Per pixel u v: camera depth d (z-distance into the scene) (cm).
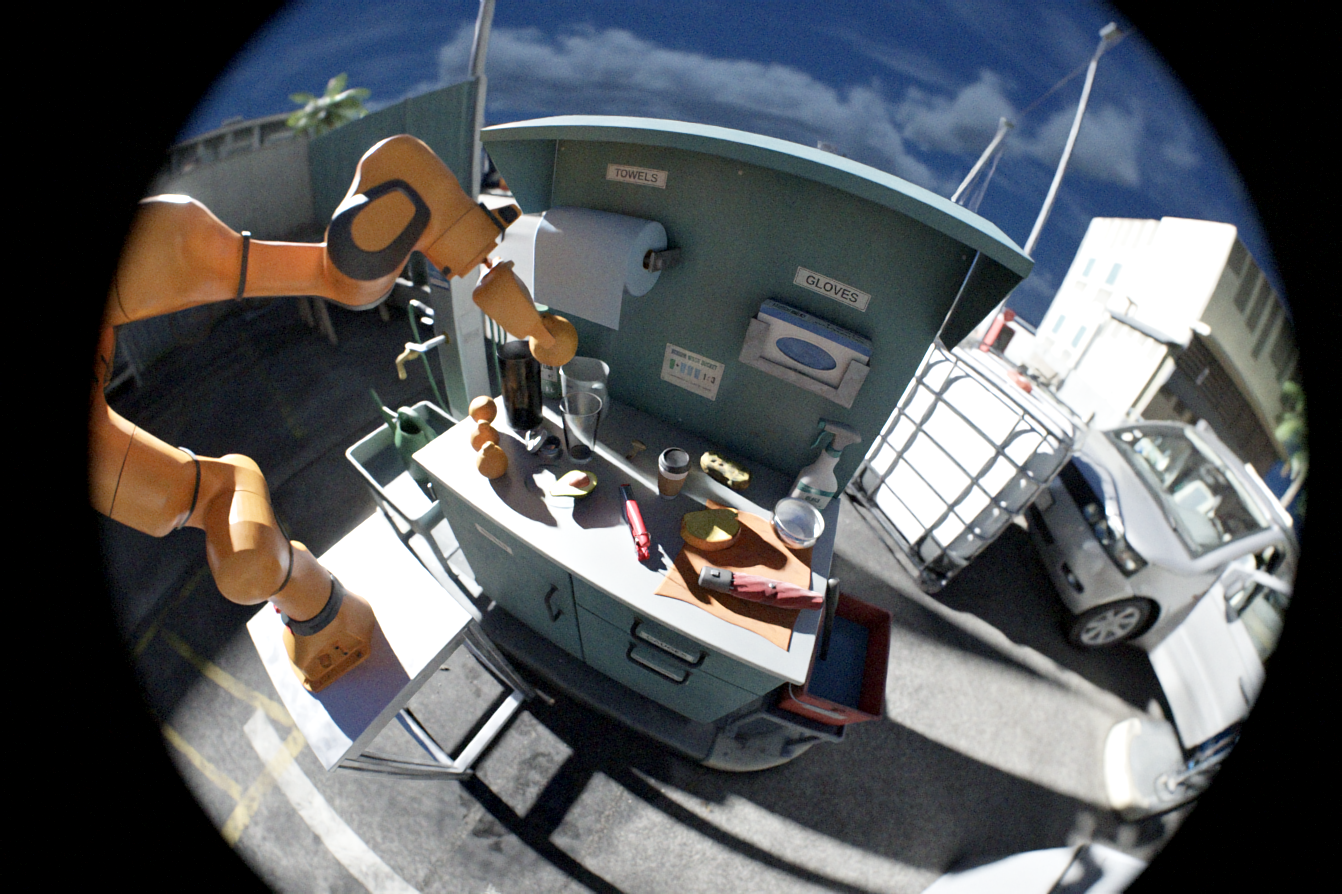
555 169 67.2
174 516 14.1
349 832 46.4
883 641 85.8
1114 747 91.8
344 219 19.7
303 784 49.3
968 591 189.0
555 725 104.4
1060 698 130.7
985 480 146.6
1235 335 266.1
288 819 35.7
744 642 56.9
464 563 127.8
